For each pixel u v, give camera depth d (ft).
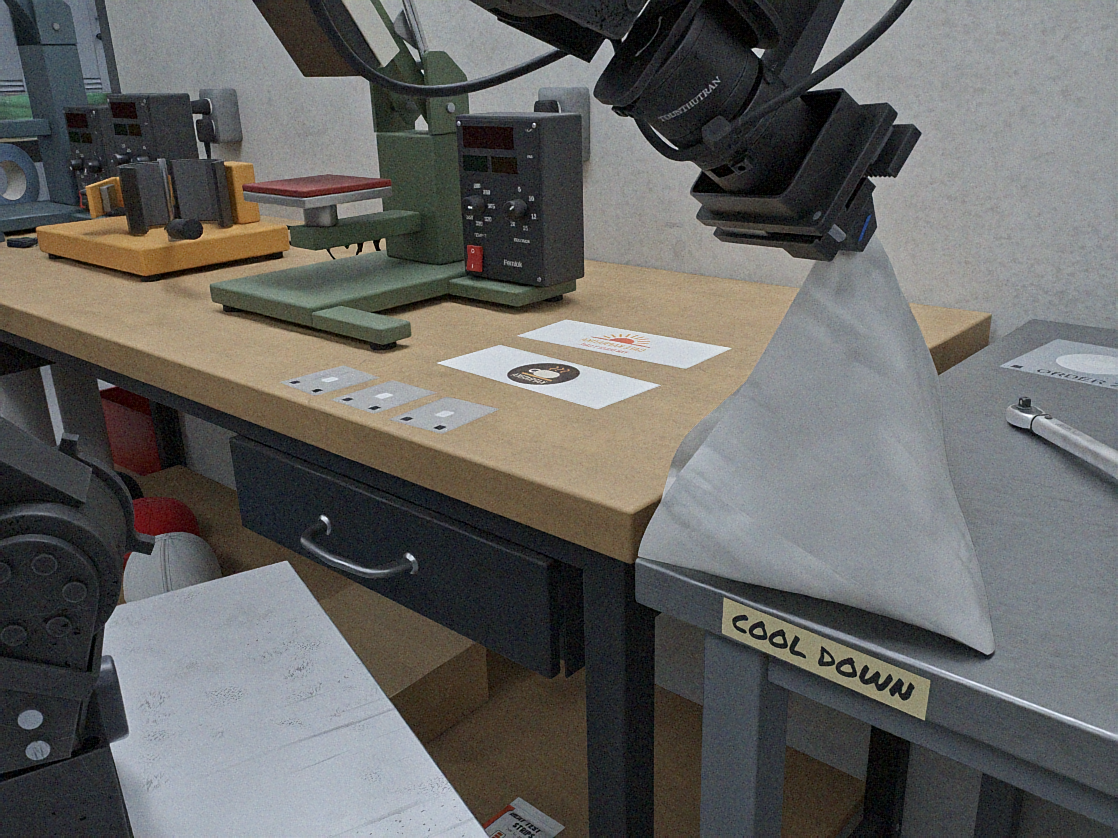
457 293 3.967
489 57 4.878
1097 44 3.167
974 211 3.552
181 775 1.752
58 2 6.024
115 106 5.243
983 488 2.173
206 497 7.623
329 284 3.874
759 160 1.589
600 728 2.537
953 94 3.491
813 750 4.732
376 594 5.391
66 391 8.189
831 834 4.172
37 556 1.341
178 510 6.769
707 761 2.077
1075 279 3.395
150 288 4.441
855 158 1.557
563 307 3.877
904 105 3.612
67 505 1.414
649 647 2.481
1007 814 3.919
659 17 1.530
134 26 6.999
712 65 1.493
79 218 6.079
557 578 2.574
